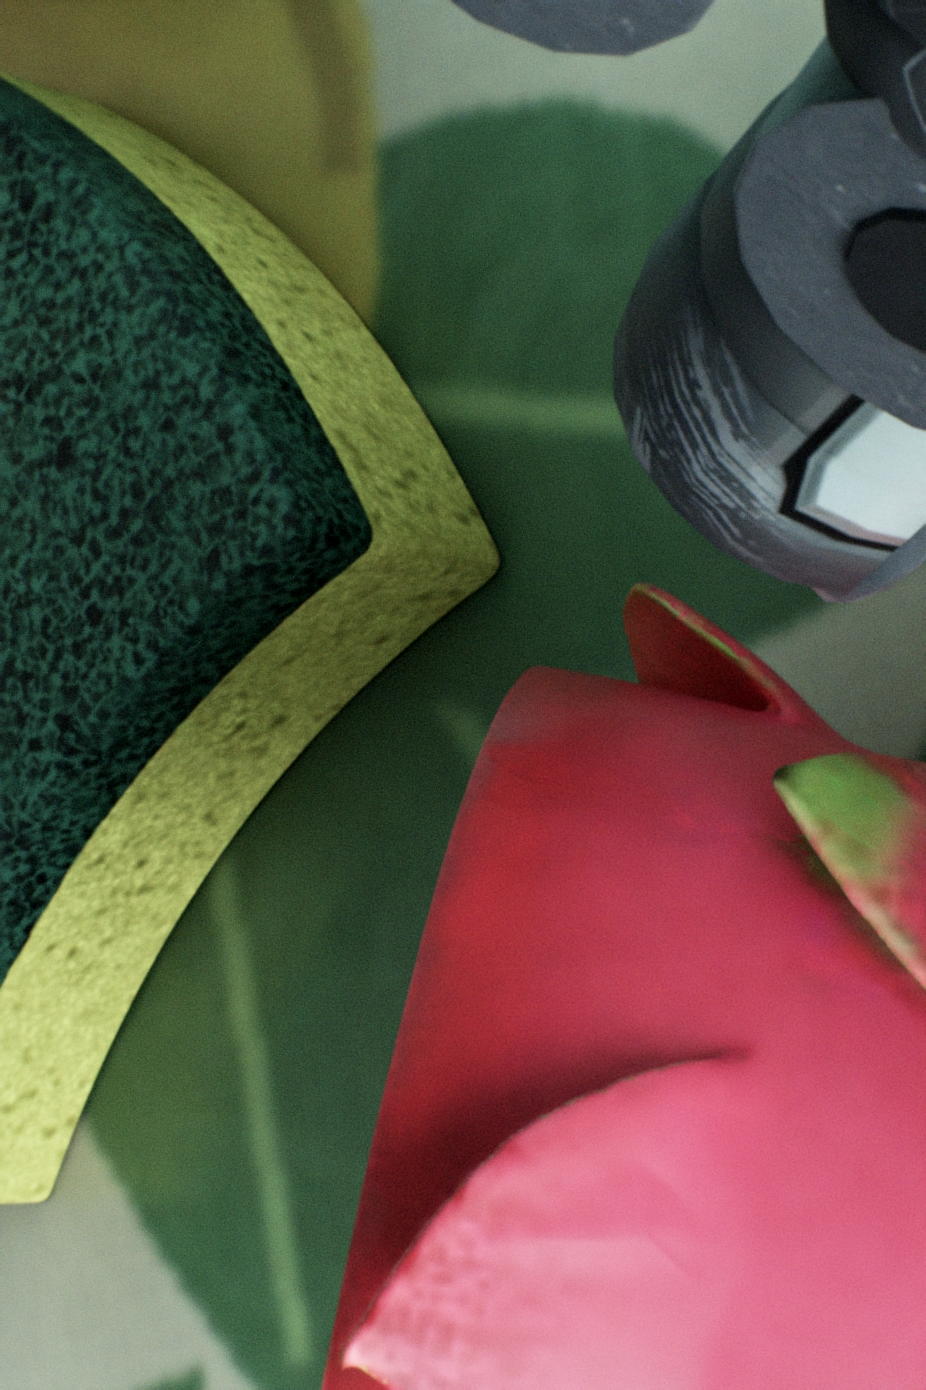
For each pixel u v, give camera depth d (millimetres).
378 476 315
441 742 326
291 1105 333
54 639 317
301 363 318
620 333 170
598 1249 211
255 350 313
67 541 317
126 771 321
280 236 339
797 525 166
